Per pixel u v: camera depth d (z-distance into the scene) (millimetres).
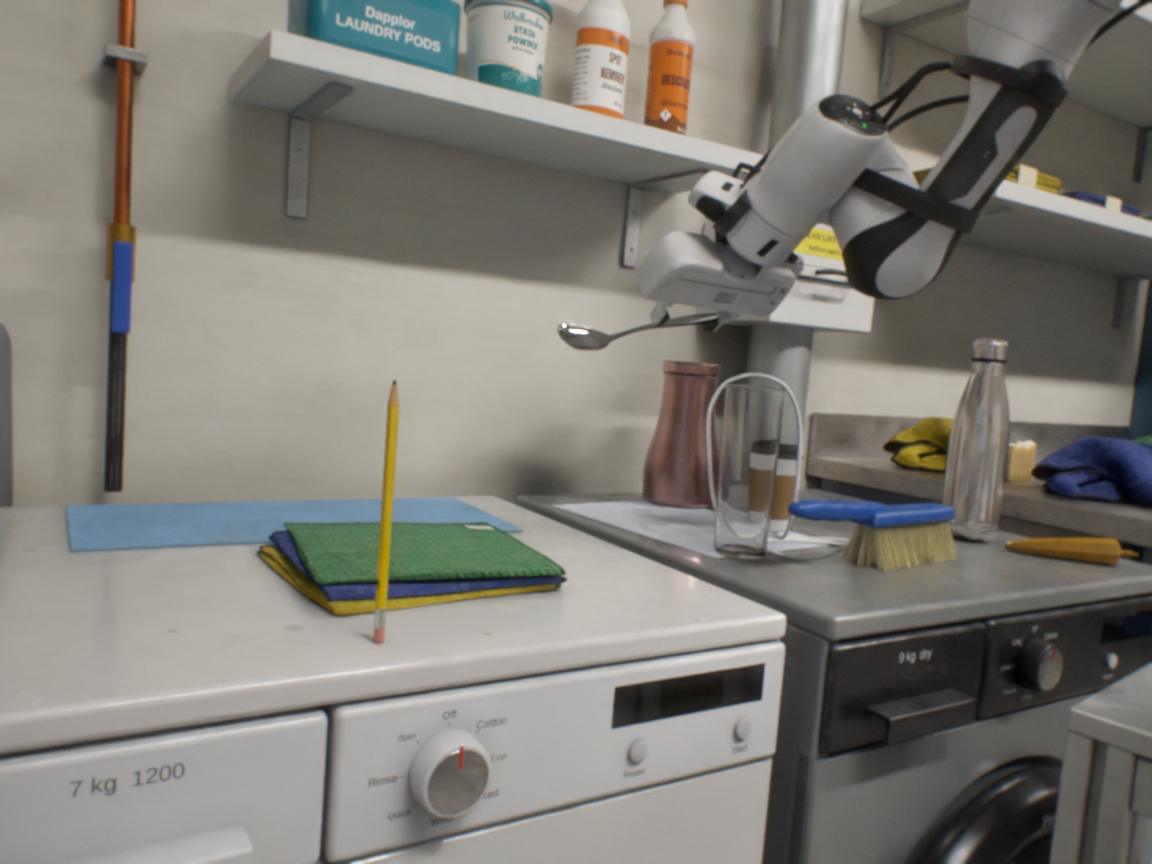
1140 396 2145
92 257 964
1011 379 1889
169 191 996
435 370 1190
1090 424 2052
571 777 624
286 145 1056
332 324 1109
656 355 1383
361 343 1132
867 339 1636
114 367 947
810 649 745
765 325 1364
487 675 580
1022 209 1380
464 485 1233
